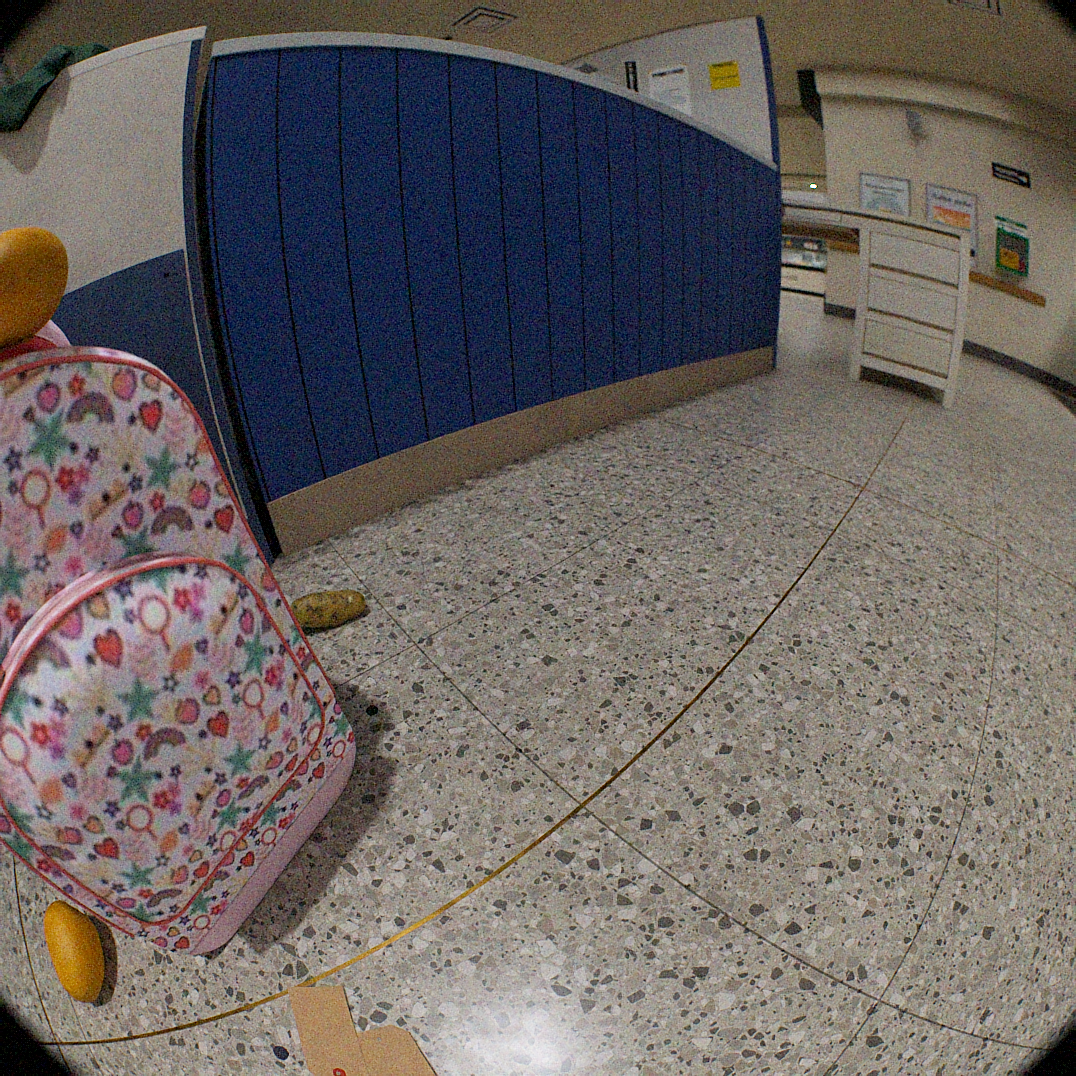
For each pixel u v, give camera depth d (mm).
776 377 1590
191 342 475
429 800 360
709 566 635
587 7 2503
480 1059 161
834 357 2073
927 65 1777
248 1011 155
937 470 889
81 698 119
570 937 252
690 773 372
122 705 140
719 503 784
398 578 644
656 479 871
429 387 781
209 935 190
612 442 1037
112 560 165
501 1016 194
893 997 140
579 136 746
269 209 474
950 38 1096
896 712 384
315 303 588
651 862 303
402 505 829
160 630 164
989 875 191
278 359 584
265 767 229
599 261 923
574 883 292
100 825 113
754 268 1374
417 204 621
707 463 927
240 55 300
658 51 1264
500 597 602
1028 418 1436
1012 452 1019
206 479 219
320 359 630
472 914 269
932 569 578
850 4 1407
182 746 174
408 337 716
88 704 122
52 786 94
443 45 481
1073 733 260
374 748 406
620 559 661
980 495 775
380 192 572
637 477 881
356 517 772
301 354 606
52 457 124
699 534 705
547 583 623
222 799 195
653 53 1285
